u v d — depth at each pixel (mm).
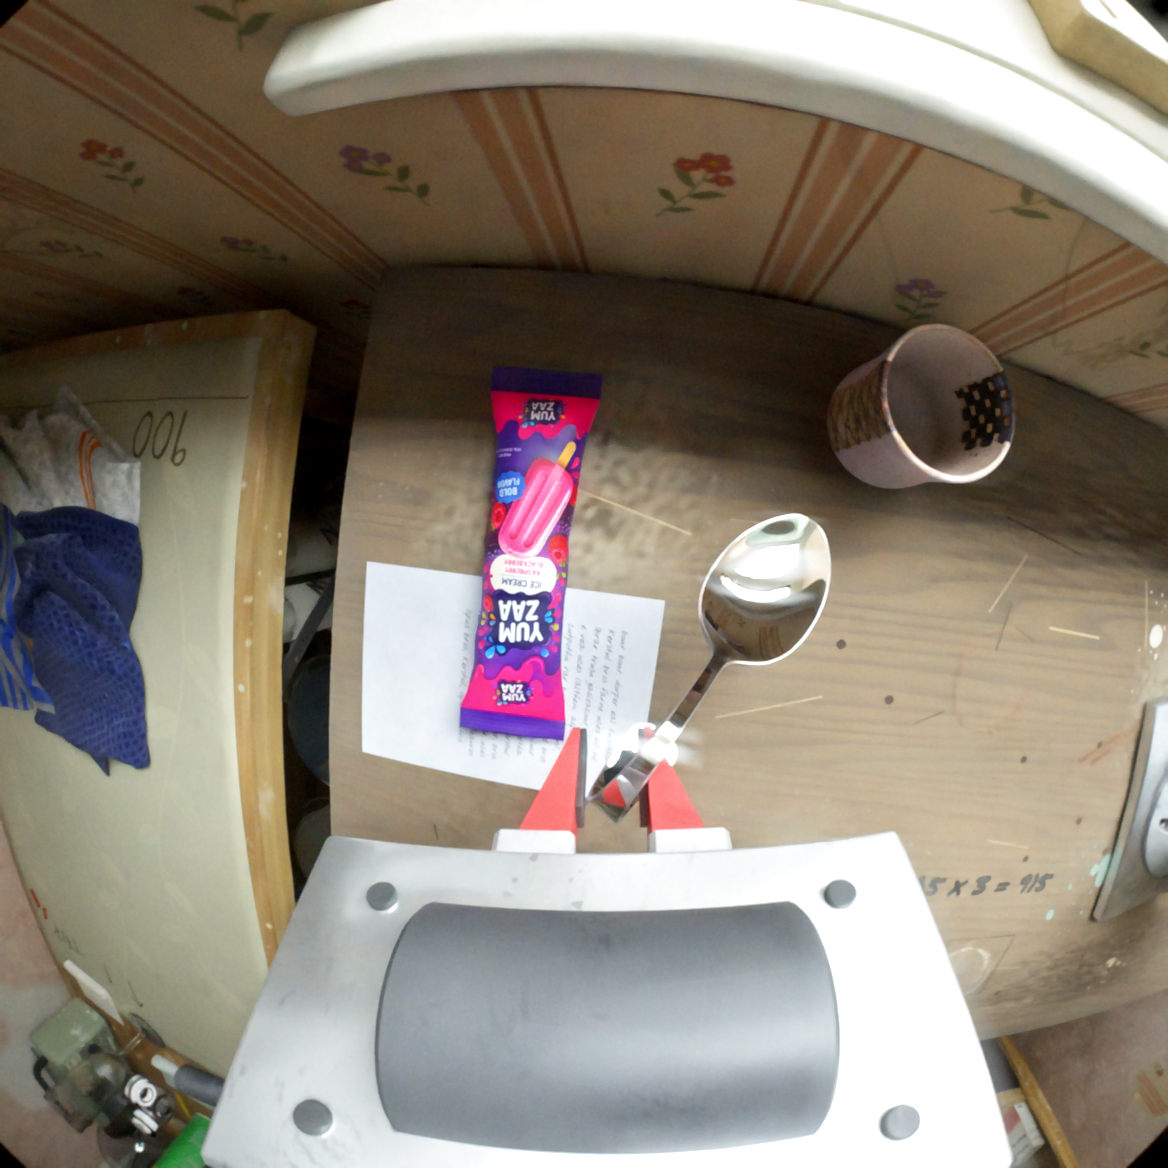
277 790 398
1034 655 276
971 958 304
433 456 312
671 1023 55
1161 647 257
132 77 99
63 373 351
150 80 104
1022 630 276
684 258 263
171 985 435
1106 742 272
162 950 424
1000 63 74
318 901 88
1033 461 263
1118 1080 448
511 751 327
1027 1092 656
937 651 286
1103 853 279
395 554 323
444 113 155
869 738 298
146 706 372
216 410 330
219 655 352
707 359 285
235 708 356
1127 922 279
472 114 156
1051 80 70
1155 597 255
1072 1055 621
